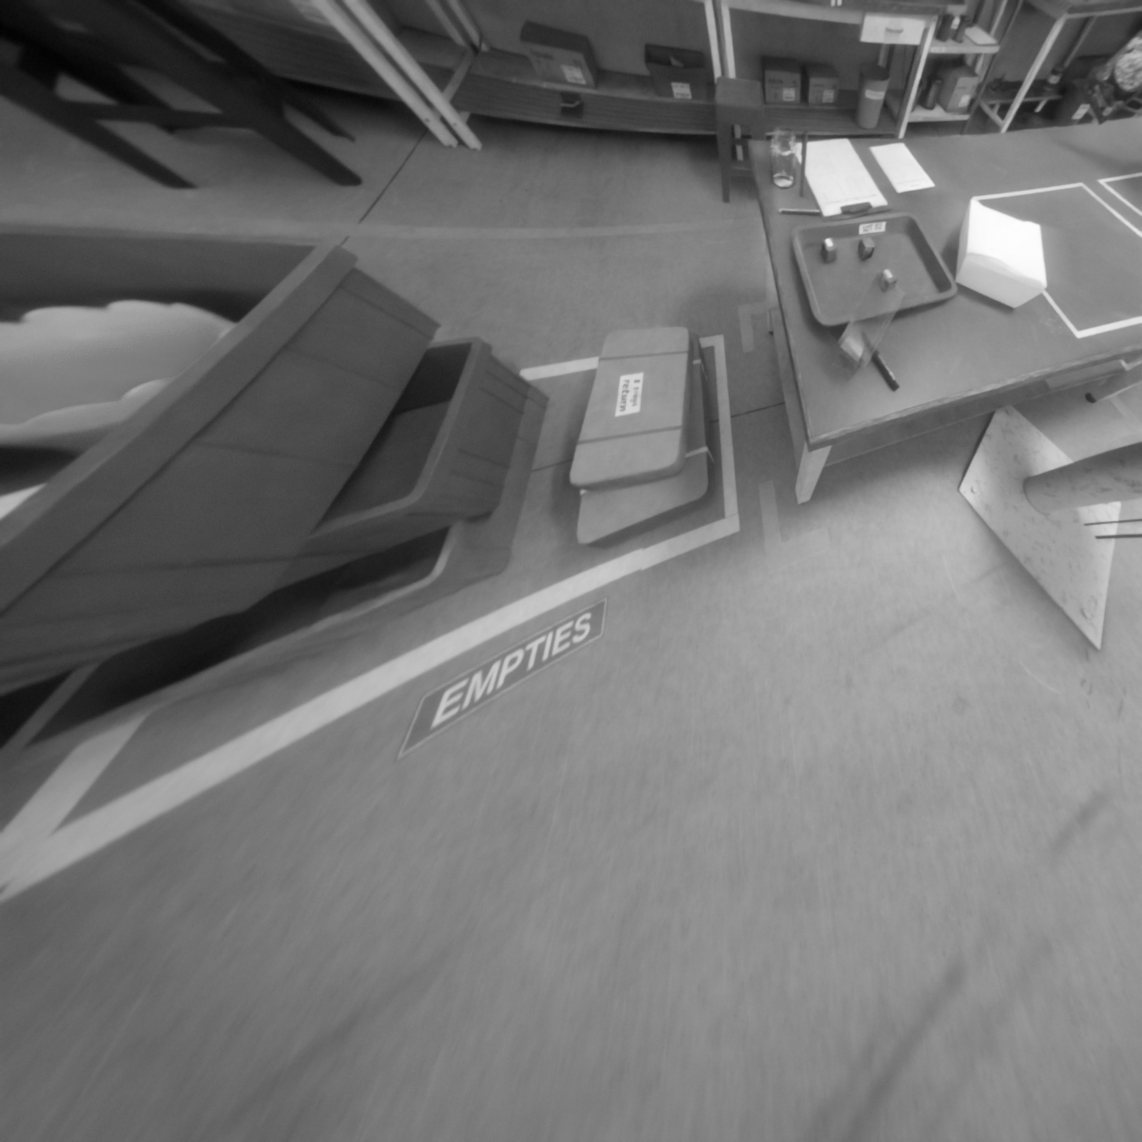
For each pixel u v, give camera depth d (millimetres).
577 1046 691
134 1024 717
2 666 524
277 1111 683
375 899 742
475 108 1733
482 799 782
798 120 2296
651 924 732
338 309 702
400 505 674
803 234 684
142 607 544
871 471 1221
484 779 793
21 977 741
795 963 735
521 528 994
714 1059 695
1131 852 892
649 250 1621
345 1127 676
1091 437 1452
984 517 1187
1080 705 992
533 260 1482
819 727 868
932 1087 720
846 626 974
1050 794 899
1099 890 855
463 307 1322
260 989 719
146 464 540
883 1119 702
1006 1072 743
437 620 897
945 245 777
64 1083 706
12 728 839
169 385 566
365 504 834
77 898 765
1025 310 699
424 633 887
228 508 591
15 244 659
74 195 1353
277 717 835
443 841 763
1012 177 995
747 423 1243
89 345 698
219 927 743
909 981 751
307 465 650
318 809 784
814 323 595
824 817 808
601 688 855
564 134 1969
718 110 1572
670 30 2128
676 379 998
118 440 533
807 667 918
